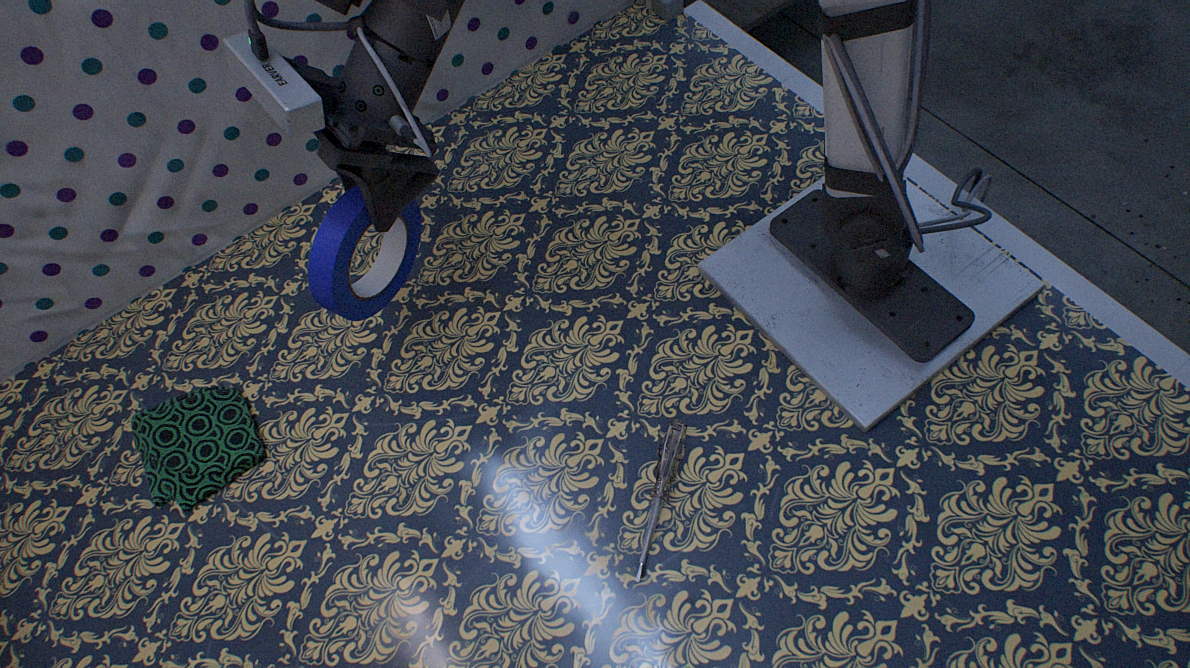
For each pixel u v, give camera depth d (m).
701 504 0.668
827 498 0.656
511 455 0.713
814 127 0.858
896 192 0.501
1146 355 0.684
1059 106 1.734
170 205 0.809
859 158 0.581
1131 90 1.731
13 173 0.696
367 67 0.558
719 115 0.885
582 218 0.838
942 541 0.627
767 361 0.726
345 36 0.797
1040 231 1.583
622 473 0.691
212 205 0.839
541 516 0.681
